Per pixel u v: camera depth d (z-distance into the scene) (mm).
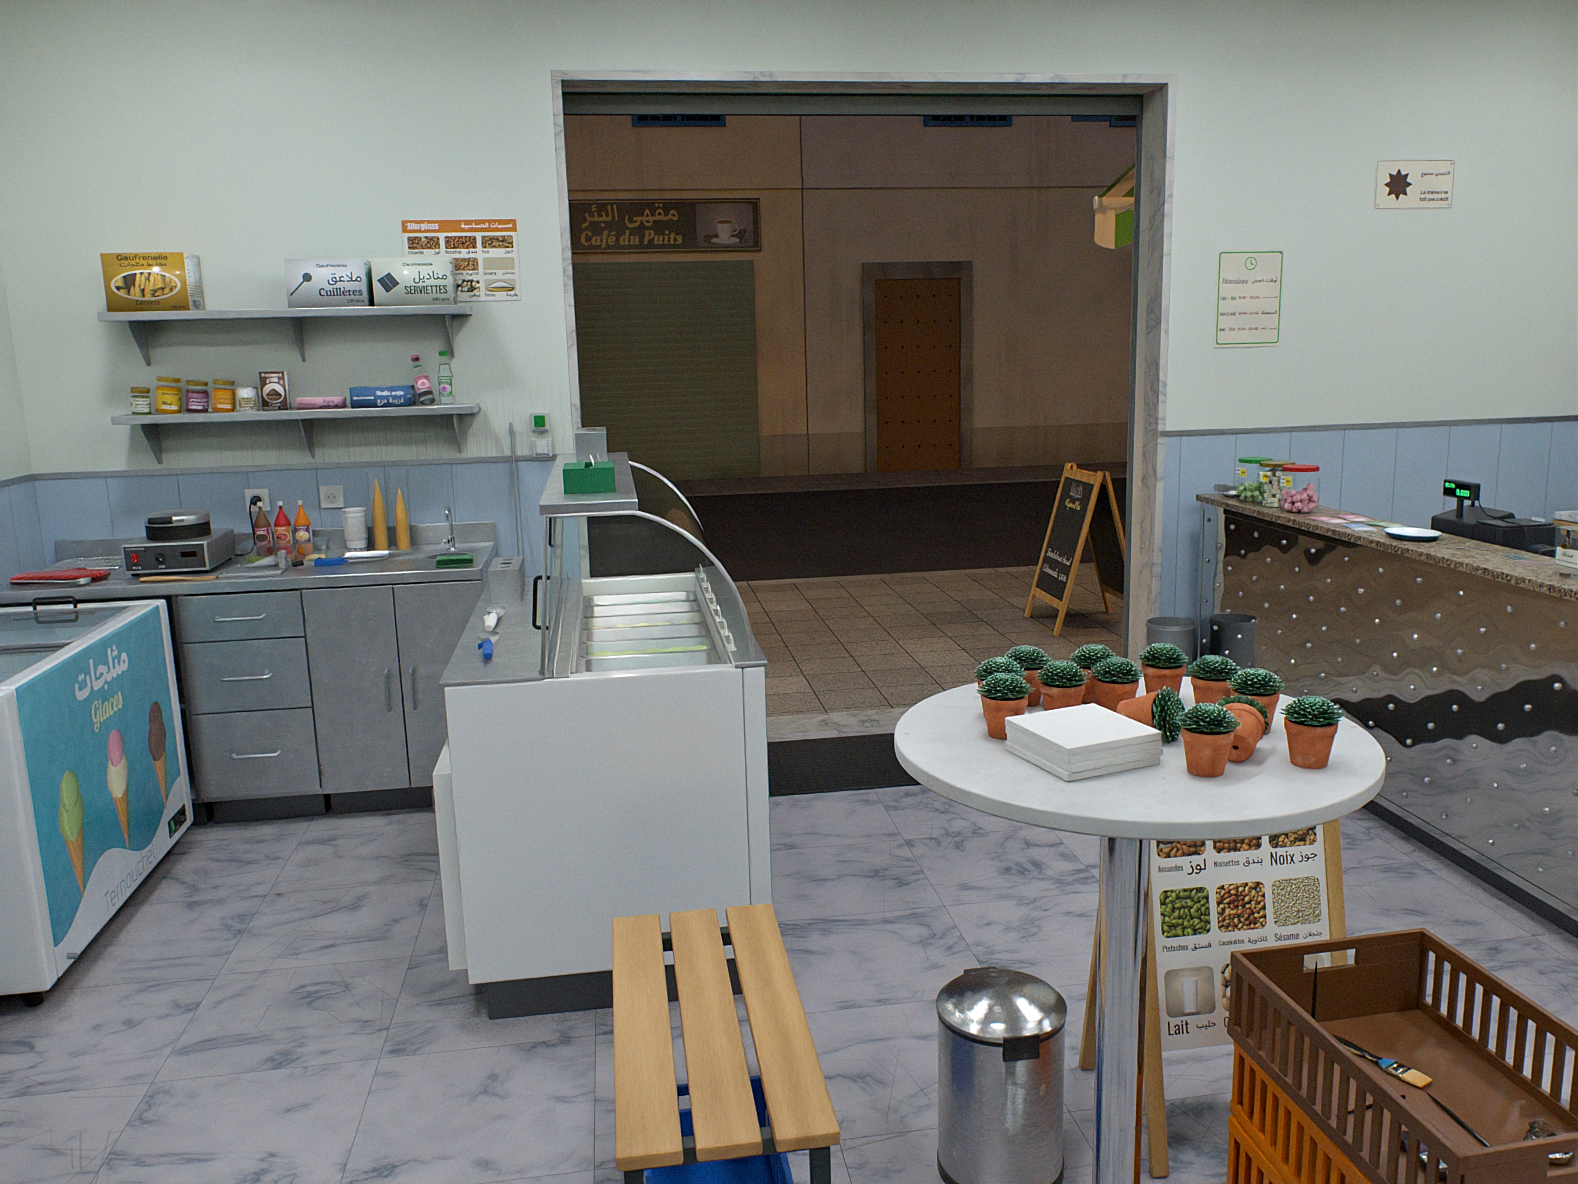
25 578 4192
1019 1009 2337
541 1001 3076
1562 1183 1744
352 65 4502
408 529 4709
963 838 4100
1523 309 5393
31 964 3094
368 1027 3047
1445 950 2276
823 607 7674
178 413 4496
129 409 4602
